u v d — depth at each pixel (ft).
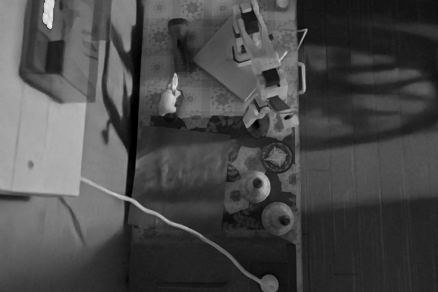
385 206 5.613
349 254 5.494
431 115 5.855
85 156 2.267
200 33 3.427
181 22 3.260
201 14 3.460
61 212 1.945
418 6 6.175
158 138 3.242
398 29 6.105
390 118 5.847
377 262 5.474
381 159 5.736
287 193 3.170
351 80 5.956
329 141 5.786
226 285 2.387
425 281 5.427
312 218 5.585
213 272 2.436
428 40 6.071
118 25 2.916
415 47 6.051
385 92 5.921
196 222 3.126
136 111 3.537
